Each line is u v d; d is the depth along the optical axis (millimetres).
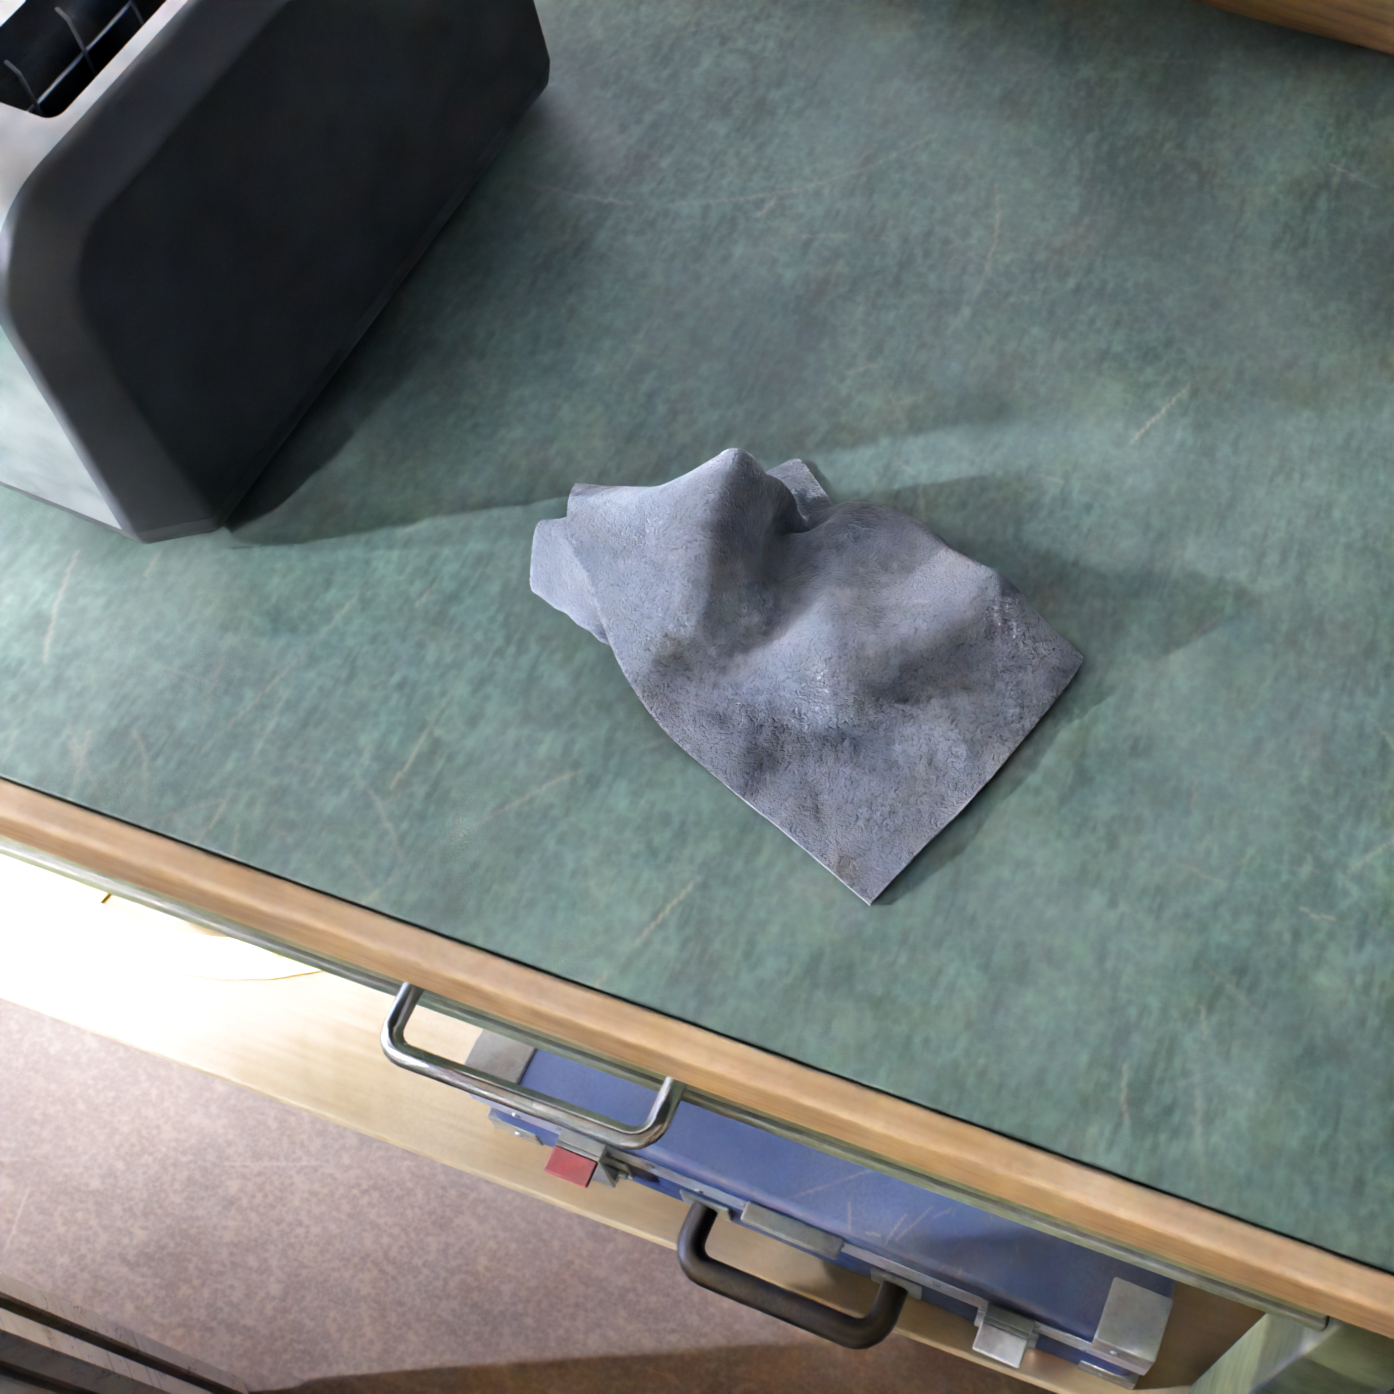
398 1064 733
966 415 761
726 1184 1105
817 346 776
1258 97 860
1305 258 811
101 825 655
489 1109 1209
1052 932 649
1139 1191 605
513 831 660
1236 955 648
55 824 654
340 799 664
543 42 808
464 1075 729
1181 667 705
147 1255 1409
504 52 781
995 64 864
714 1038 625
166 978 1273
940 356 776
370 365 762
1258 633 714
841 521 709
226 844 654
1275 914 656
